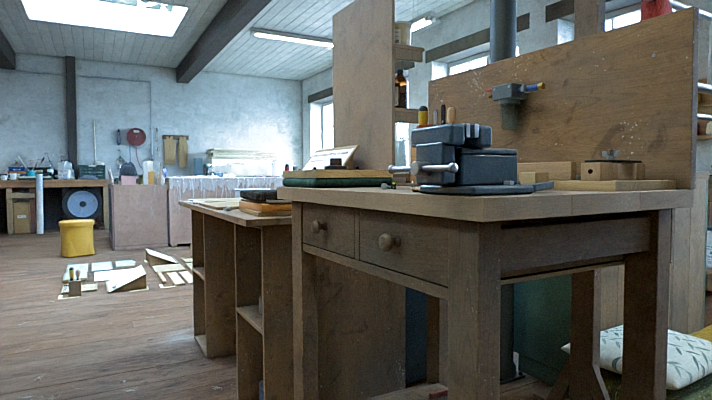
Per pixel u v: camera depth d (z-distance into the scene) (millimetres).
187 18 6240
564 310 1918
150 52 7931
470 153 714
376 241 969
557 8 4674
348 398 1658
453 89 1529
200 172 9049
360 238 1027
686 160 931
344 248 1094
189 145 9258
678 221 2088
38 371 2146
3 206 7789
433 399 1448
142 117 8827
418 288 847
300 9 5942
